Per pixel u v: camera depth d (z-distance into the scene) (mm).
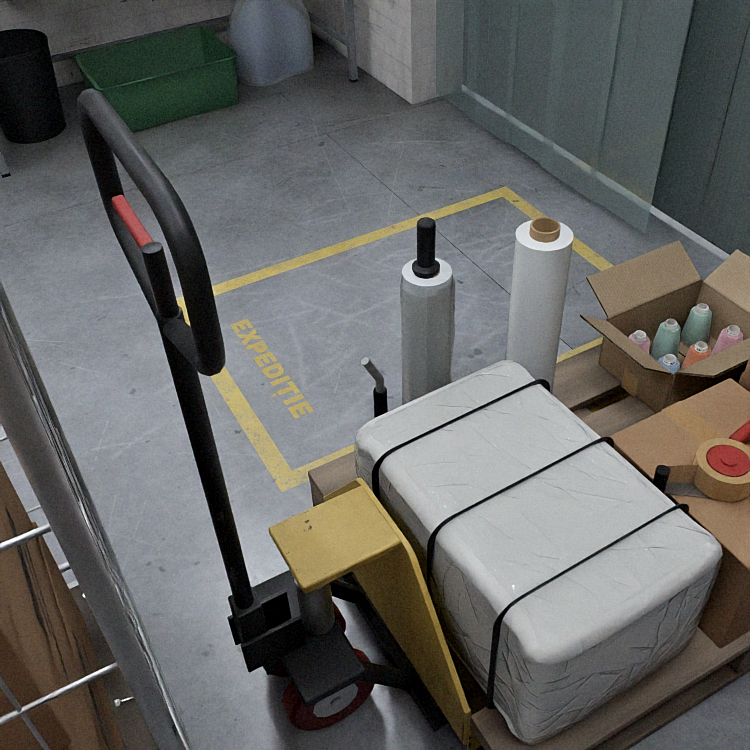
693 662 1535
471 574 1338
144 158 798
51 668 940
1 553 898
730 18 2352
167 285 953
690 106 2591
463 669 1543
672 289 2096
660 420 1649
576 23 2902
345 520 1426
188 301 776
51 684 849
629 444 1607
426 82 3548
